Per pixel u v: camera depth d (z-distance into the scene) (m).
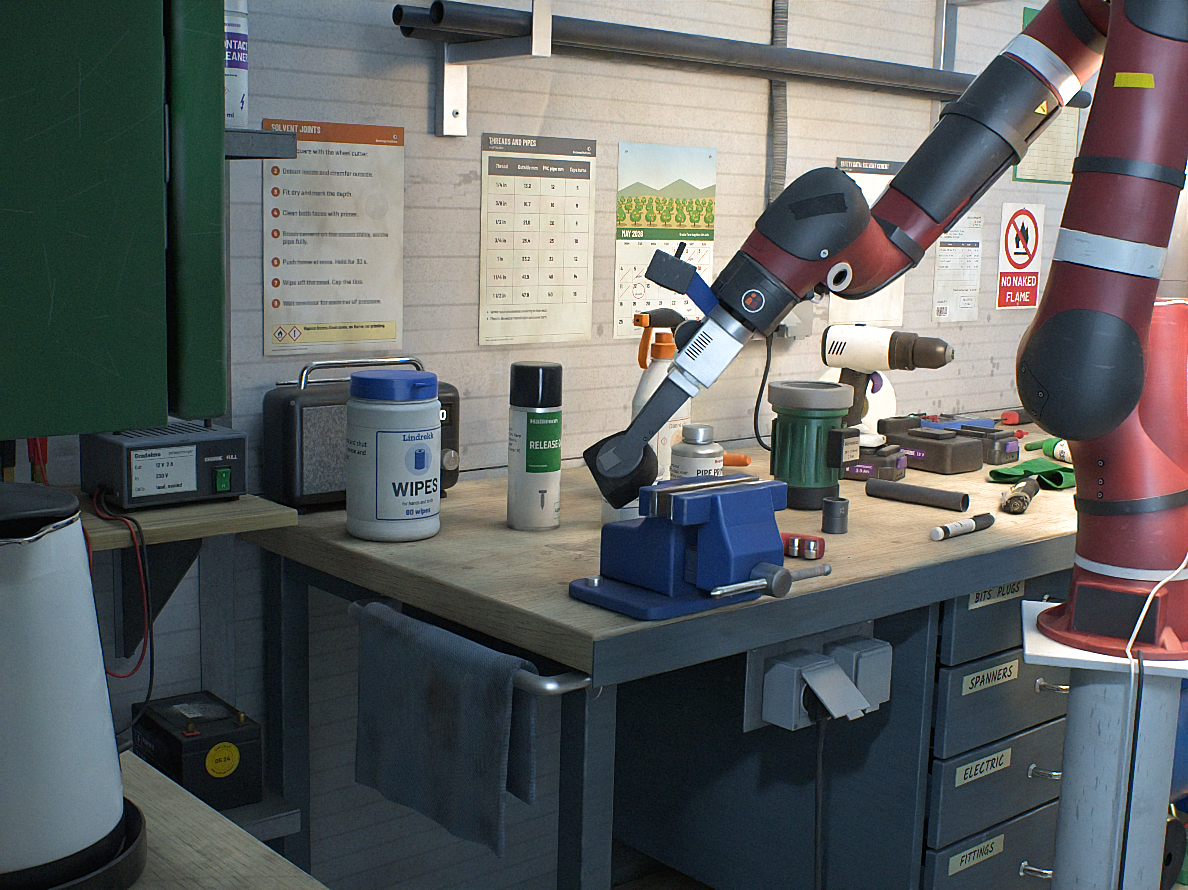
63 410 0.403
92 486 1.641
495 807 1.449
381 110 1.948
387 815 2.114
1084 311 1.443
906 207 1.606
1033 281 3.002
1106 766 1.680
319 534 1.744
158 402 0.421
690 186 2.332
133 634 1.783
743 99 2.387
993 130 1.567
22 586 0.769
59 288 0.398
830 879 1.958
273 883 0.844
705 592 1.470
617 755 2.267
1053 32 1.559
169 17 0.413
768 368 2.422
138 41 0.403
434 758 1.529
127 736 1.831
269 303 1.877
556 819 2.334
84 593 0.816
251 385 1.879
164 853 0.878
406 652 1.544
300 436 1.820
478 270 2.088
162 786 0.979
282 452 1.827
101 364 0.409
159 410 0.422
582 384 2.245
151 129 0.409
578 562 1.642
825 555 1.708
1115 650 1.617
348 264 1.945
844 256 1.526
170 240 0.423
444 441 1.955
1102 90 1.429
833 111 2.534
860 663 1.672
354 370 1.976
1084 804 1.702
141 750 1.733
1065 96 1.580
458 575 1.569
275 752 1.918
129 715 1.829
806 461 1.953
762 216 1.521
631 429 1.529
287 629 1.882
